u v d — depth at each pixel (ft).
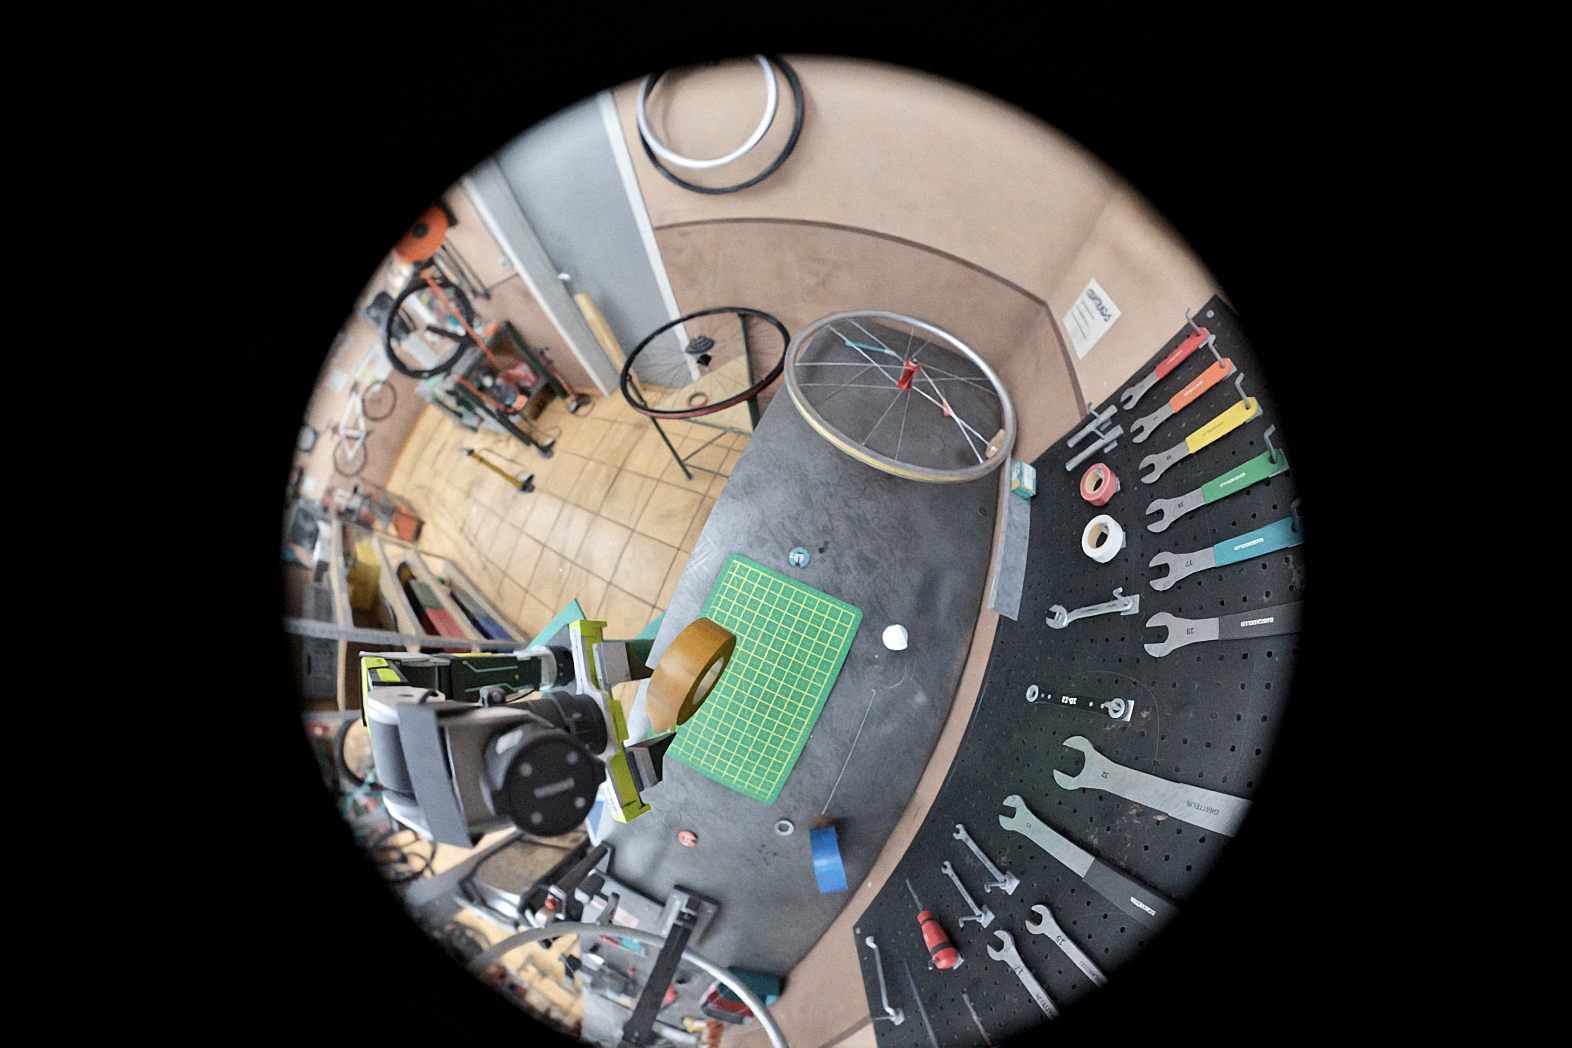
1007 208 0.805
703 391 3.416
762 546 1.959
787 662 1.791
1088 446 1.008
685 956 0.912
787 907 1.369
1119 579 0.727
